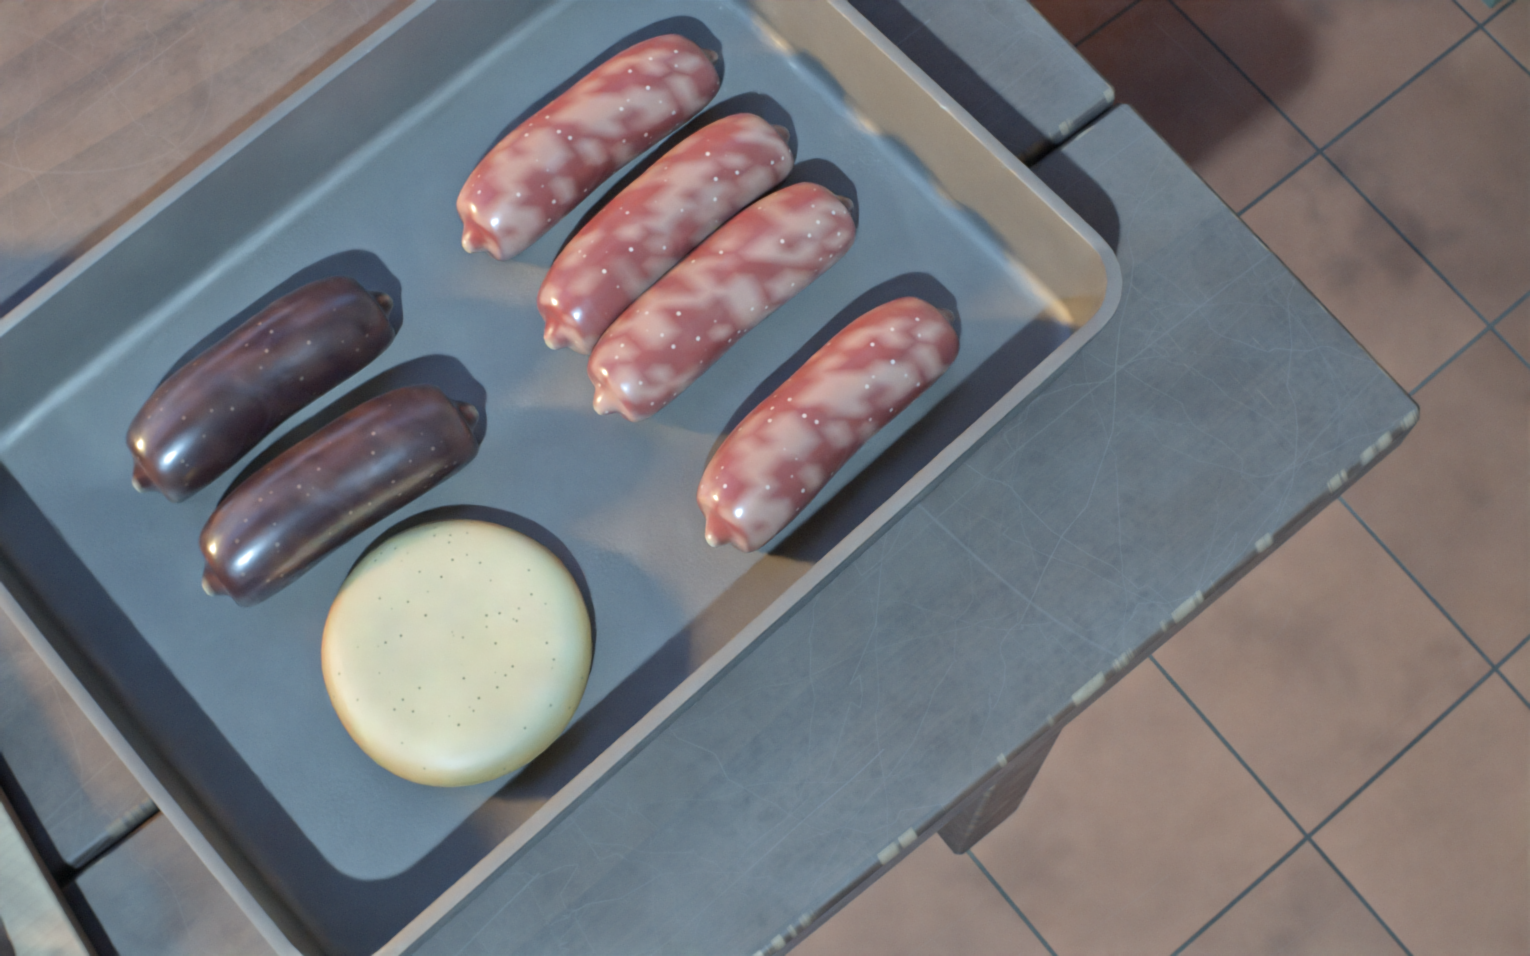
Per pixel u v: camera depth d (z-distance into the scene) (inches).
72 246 33.18
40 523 31.32
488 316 32.58
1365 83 68.96
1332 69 69.14
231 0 34.85
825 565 29.04
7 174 33.65
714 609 30.90
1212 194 33.59
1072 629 30.98
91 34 34.61
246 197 32.27
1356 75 69.07
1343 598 62.52
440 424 30.50
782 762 30.24
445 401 30.68
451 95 33.98
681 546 31.25
